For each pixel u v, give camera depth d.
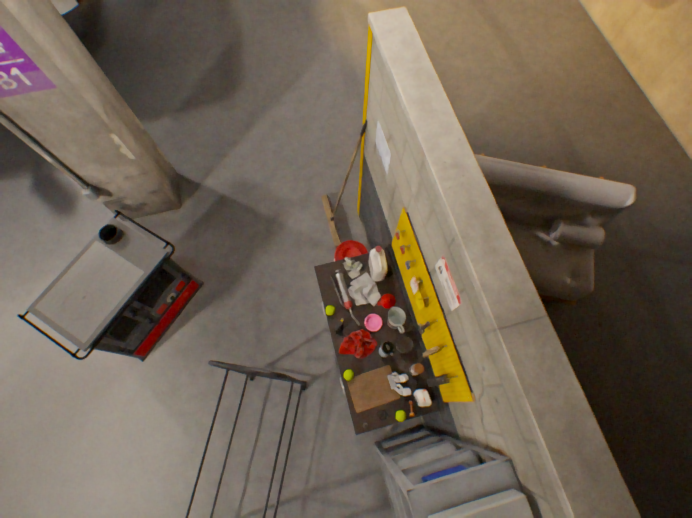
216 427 3.251
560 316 3.621
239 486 3.093
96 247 2.920
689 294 3.709
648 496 3.086
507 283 1.435
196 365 3.436
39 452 3.173
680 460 3.182
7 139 4.324
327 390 3.366
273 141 4.337
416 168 1.839
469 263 1.469
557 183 2.989
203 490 3.081
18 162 4.212
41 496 3.059
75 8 3.990
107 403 3.315
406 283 2.526
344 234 3.919
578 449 1.231
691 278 3.769
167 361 3.447
